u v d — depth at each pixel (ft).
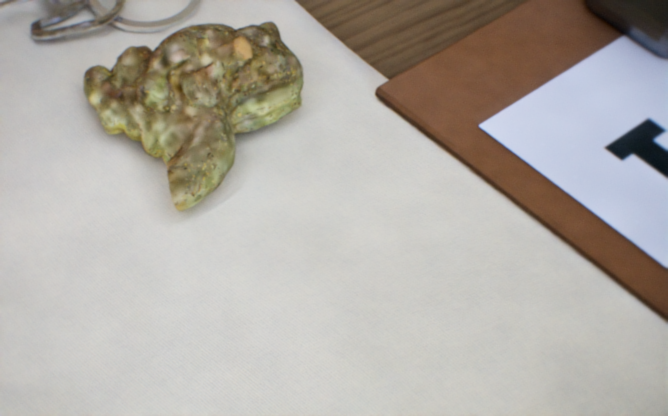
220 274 1.282
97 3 1.484
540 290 1.274
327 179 1.354
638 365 1.223
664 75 1.430
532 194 1.328
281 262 1.292
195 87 1.316
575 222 1.308
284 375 1.215
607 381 1.213
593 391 1.207
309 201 1.337
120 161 1.366
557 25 1.477
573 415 1.192
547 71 1.433
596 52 1.452
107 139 1.384
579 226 1.305
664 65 1.440
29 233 1.309
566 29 1.473
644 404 1.198
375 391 1.206
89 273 1.281
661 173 1.346
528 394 1.205
